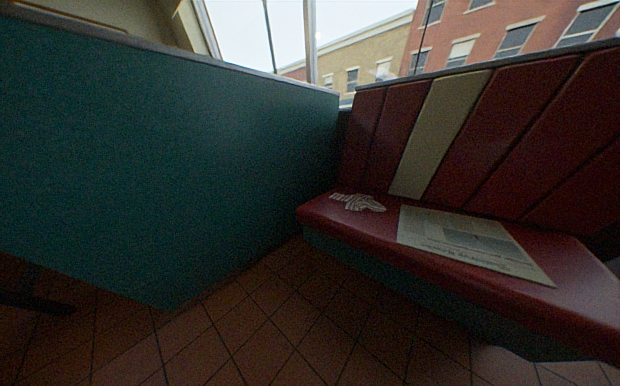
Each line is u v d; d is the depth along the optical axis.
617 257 0.514
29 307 0.533
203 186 0.453
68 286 0.731
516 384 0.424
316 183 0.917
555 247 0.410
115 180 0.320
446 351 0.489
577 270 0.345
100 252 0.348
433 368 0.456
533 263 0.361
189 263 0.521
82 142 0.273
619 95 0.321
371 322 0.566
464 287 0.349
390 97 0.566
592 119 0.348
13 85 0.214
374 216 0.572
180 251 0.481
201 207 0.474
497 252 0.394
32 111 0.230
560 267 0.353
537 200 0.453
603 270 0.345
